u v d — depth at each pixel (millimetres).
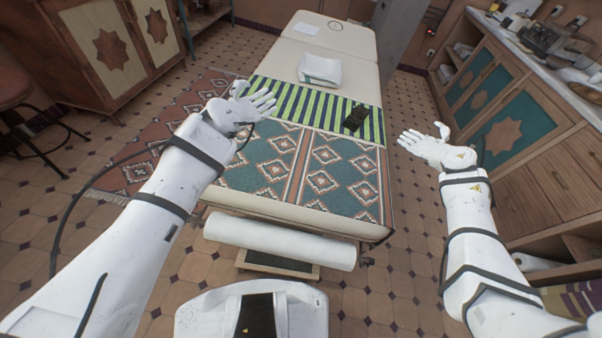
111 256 248
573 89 1287
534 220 1253
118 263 247
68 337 203
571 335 147
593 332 118
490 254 338
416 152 689
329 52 1335
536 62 1519
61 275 232
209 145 374
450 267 370
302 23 1540
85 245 1076
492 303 254
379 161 812
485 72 1886
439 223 1578
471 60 2149
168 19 1750
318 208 640
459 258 351
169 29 1787
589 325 123
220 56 2420
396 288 1237
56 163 1304
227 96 1998
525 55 1579
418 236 1477
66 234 1089
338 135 864
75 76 1246
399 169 1849
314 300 789
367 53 1441
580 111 1158
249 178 658
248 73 2314
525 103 1492
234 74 2247
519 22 1941
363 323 1100
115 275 240
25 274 965
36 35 1079
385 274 1274
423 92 2836
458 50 2618
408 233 1476
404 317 1153
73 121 1513
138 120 1630
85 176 1289
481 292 283
